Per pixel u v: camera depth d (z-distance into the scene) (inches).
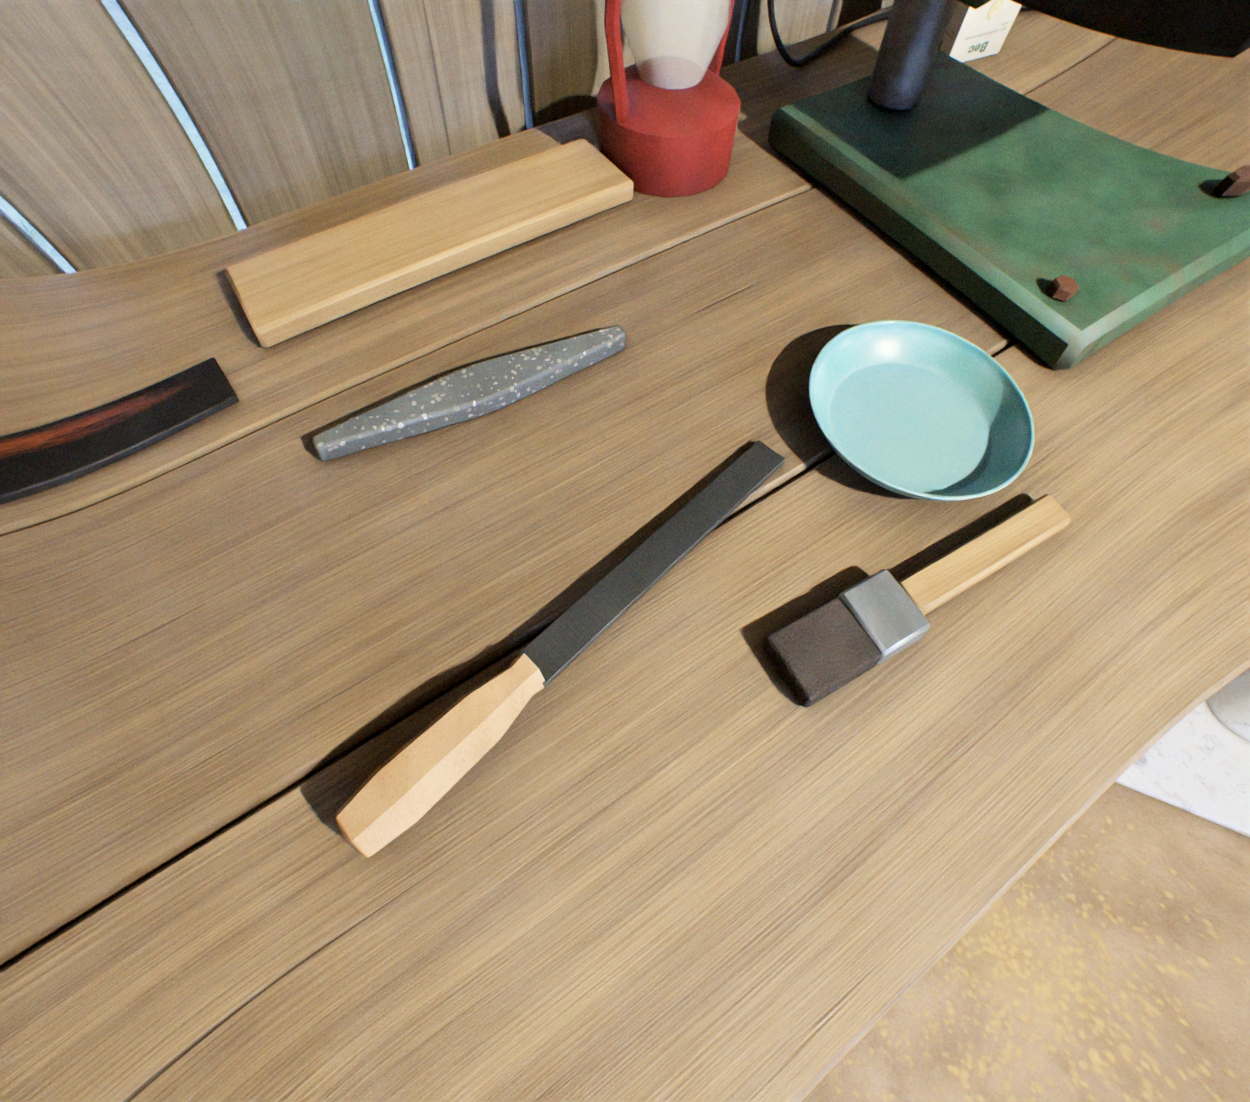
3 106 20.11
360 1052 11.10
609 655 14.72
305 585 15.37
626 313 20.18
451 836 12.82
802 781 13.52
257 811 12.94
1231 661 15.12
